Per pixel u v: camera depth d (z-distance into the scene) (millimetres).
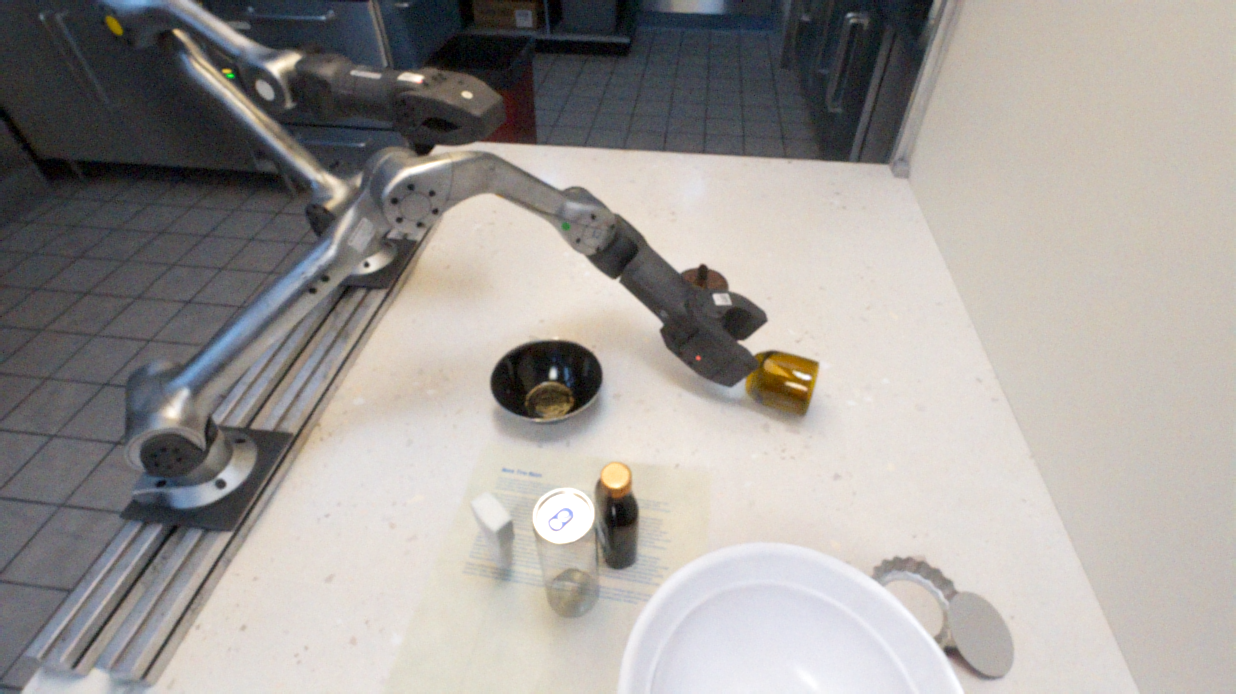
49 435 1782
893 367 893
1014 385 833
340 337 884
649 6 4410
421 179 586
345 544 691
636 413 830
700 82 3780
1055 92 795
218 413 780
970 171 1015
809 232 1154
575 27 4037
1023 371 814
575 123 3345
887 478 754
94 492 1640
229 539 678
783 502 729
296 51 817
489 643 612
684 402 845
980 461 772
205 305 2212
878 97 2054
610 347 925
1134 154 644
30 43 2325
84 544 1530
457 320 971
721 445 791
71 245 2493
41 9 2228
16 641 1360
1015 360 835
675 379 877
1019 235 851
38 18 2253
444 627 623
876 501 730
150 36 816
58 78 2413
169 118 2473
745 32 4495
